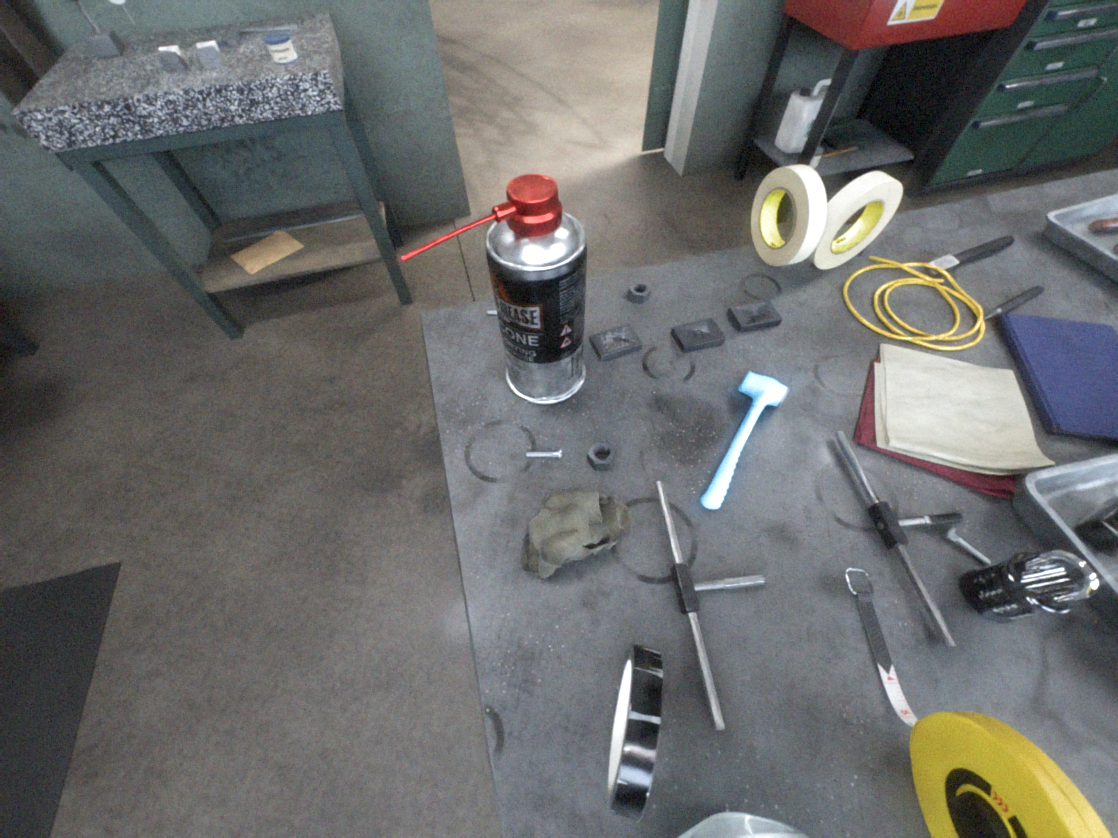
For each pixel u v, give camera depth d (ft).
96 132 3.986
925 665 1.258
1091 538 1.405
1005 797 0.873
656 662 1.029
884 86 7.340
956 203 2.477
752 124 7.310
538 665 1.281
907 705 1.192
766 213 2.182
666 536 1.480
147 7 4.787
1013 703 1.204
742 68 6.940
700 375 1.851
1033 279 2.123
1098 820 0.768
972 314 2.006
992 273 2.153
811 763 1.145
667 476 1.601
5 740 3.661
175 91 3.915
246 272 5.708
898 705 1.192
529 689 1.249
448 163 6.885
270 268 5.741
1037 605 1.168
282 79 4.041
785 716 1.201
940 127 6.649
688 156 7.881
